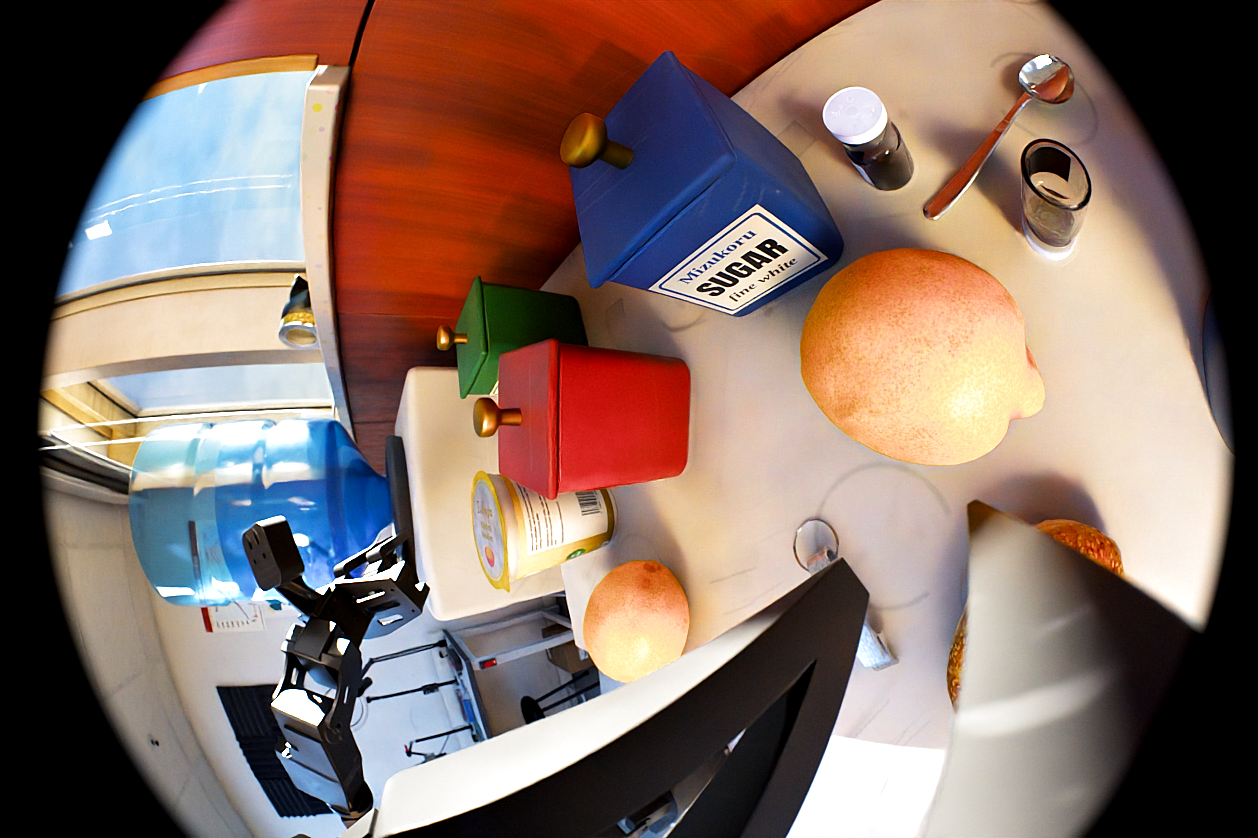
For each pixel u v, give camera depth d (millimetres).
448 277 400
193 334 406
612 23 149
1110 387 68
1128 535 58
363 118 166
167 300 349
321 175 180
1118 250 51
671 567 271
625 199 130
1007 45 50
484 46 147
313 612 199
